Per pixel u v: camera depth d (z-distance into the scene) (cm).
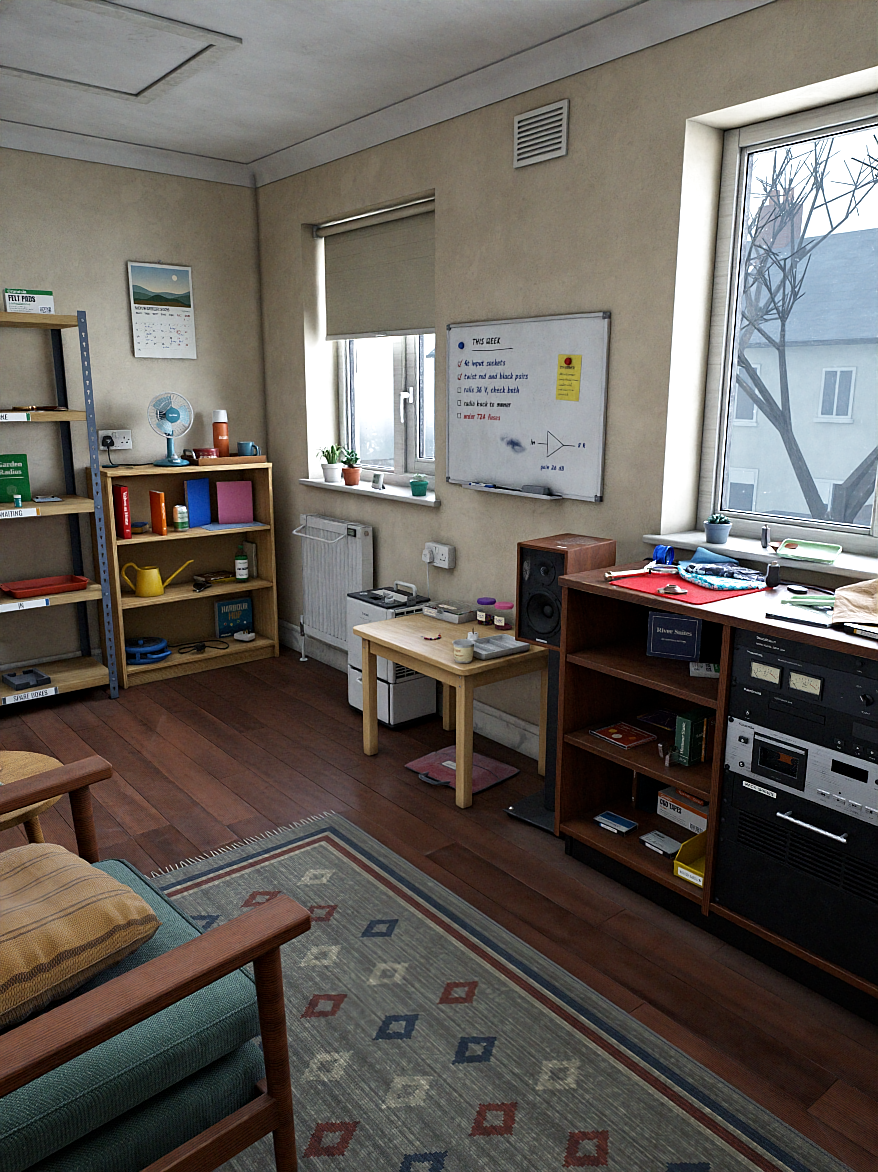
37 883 145.2
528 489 306.8
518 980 207.0
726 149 257.9
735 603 212.4
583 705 254.4
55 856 153.3
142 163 397.7
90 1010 111.3
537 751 329.0
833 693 186.8
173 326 418.6
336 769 321.3
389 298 380.5
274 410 450.9
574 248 283.9
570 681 248.8
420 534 369.2
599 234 275.4
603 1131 165.5
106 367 404.1
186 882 247.2
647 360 267.9
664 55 249.3
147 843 269.1
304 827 278.0
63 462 399.5
